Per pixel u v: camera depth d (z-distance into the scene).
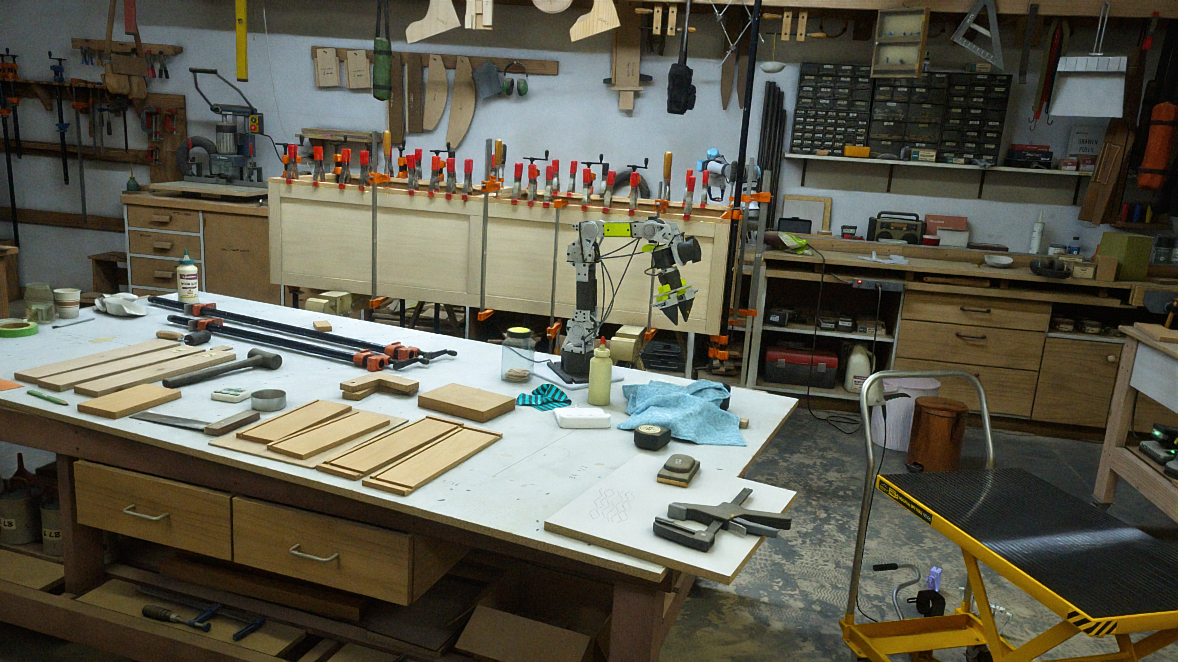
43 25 5.938
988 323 4.699
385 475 1.897
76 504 2.202
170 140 5.942
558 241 3.648
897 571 3.229
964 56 5.023
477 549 2.570
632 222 2.561
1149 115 4.552
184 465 2.084
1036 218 5.142
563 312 3.702
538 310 3.727
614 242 3.593
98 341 2.800
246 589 2.346
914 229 5.080
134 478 2.121
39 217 6.235
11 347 2.684
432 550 1.998
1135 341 3.490
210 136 5.908
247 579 2.354
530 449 2.130
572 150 5.514
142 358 2.591
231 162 5.549
